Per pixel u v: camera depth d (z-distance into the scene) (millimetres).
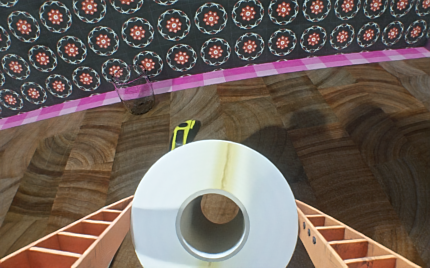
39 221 383
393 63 599
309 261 298
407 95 501
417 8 560
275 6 539
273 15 556
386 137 424
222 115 521
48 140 539
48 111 632
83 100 641
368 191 355
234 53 620
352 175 380
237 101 548
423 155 383
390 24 592
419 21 589
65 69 578
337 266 86
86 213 388
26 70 557
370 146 415
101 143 506
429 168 363
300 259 302
